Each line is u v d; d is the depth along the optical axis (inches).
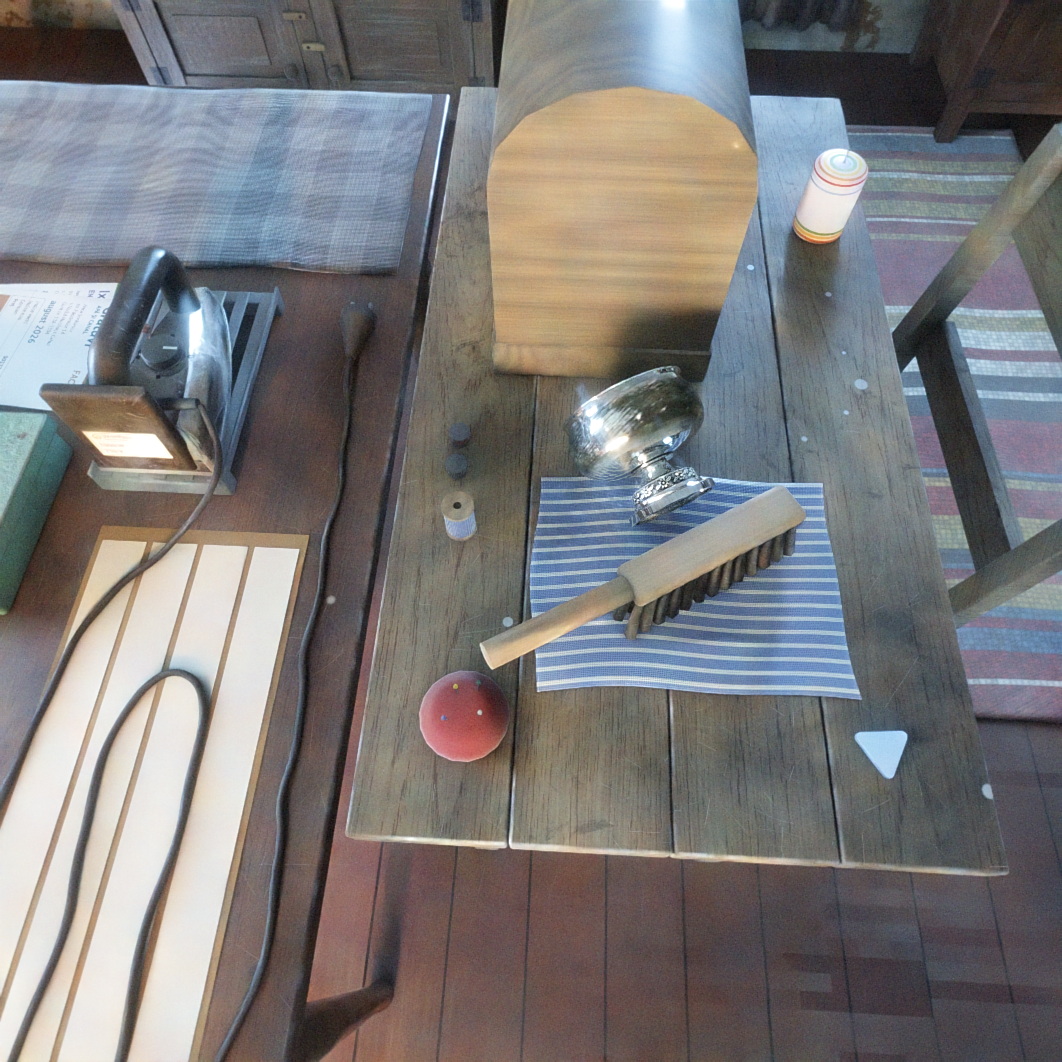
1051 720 52.50
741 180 21.09
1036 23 70.34
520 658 24.02
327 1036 29.19
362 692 53.75
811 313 30.66
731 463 27.33
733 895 47.68
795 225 32.56
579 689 23.48
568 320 26.39
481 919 47.08
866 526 26.12
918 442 63.42
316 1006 30.05
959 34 76.95
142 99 37.52
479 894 47.73
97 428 23.82
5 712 23.56
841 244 32.49
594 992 45.27
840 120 36.39
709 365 29.42
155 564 25.85
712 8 21.72
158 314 30.07
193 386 26.12
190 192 34.43
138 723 23.33
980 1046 43.99
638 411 22.87
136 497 27.15
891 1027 44.43
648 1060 43.70
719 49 20.88
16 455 25.46
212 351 27.49
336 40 71.92
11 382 29.52
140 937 20.43
